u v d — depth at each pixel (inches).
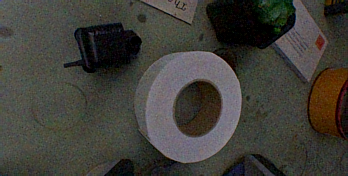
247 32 10.89
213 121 12.38
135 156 12.42
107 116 11.39
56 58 9.94
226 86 12.14
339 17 19.99
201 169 14.80
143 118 10.50
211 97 12.91
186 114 13.65
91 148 11.22
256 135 16.89
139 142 12.42
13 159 9.71
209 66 11.41
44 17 9.51
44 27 9.56
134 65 11.69
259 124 16.88
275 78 17.04
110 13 10.78
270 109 17.25
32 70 9.56
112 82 11.27
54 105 10.16
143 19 11.58
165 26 12.21
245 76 15.53
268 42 11.42
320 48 18.46
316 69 19.50
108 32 8.64
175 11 12.20
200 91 13.91
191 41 13.11
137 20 11.44
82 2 10.13
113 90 11.35
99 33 8.49
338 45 20.62
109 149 11.67
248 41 11.23
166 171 13.34
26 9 9.19
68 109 10.47
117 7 10.89
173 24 12.42
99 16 10.56
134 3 11.25
